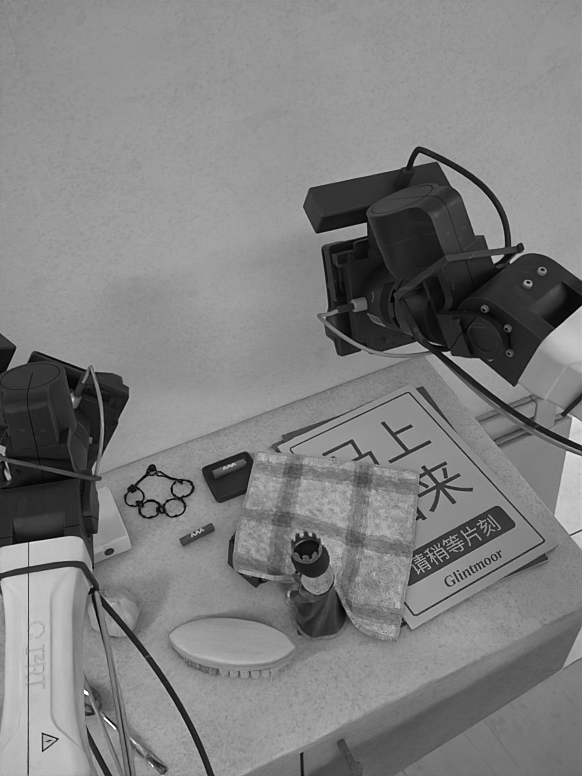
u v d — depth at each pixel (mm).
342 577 1010
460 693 1044
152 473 1127
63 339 956
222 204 926
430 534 1045
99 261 907
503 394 1436
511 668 1064
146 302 972
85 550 680
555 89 1023
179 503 1095
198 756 888
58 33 732
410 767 870
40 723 580
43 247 866
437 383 1218
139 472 1129
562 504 2032
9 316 904
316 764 991
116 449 1115
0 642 976
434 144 999
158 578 1025
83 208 856
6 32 713
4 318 903
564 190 1154
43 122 779
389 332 777
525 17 933
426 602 986
